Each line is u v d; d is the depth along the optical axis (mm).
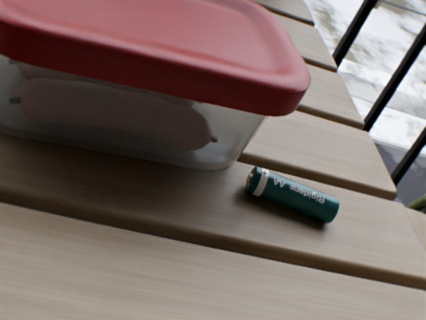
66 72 307
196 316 301
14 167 326
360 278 367
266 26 393
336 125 486
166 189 359
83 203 327
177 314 298
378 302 357
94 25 322
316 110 493
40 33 293
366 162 463
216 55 347
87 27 318
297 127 462
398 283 387
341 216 403
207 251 335
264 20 397
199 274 321
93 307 282
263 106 344
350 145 472
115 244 315
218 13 387
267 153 423
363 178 446
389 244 401
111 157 361
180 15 366
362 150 473
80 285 288
